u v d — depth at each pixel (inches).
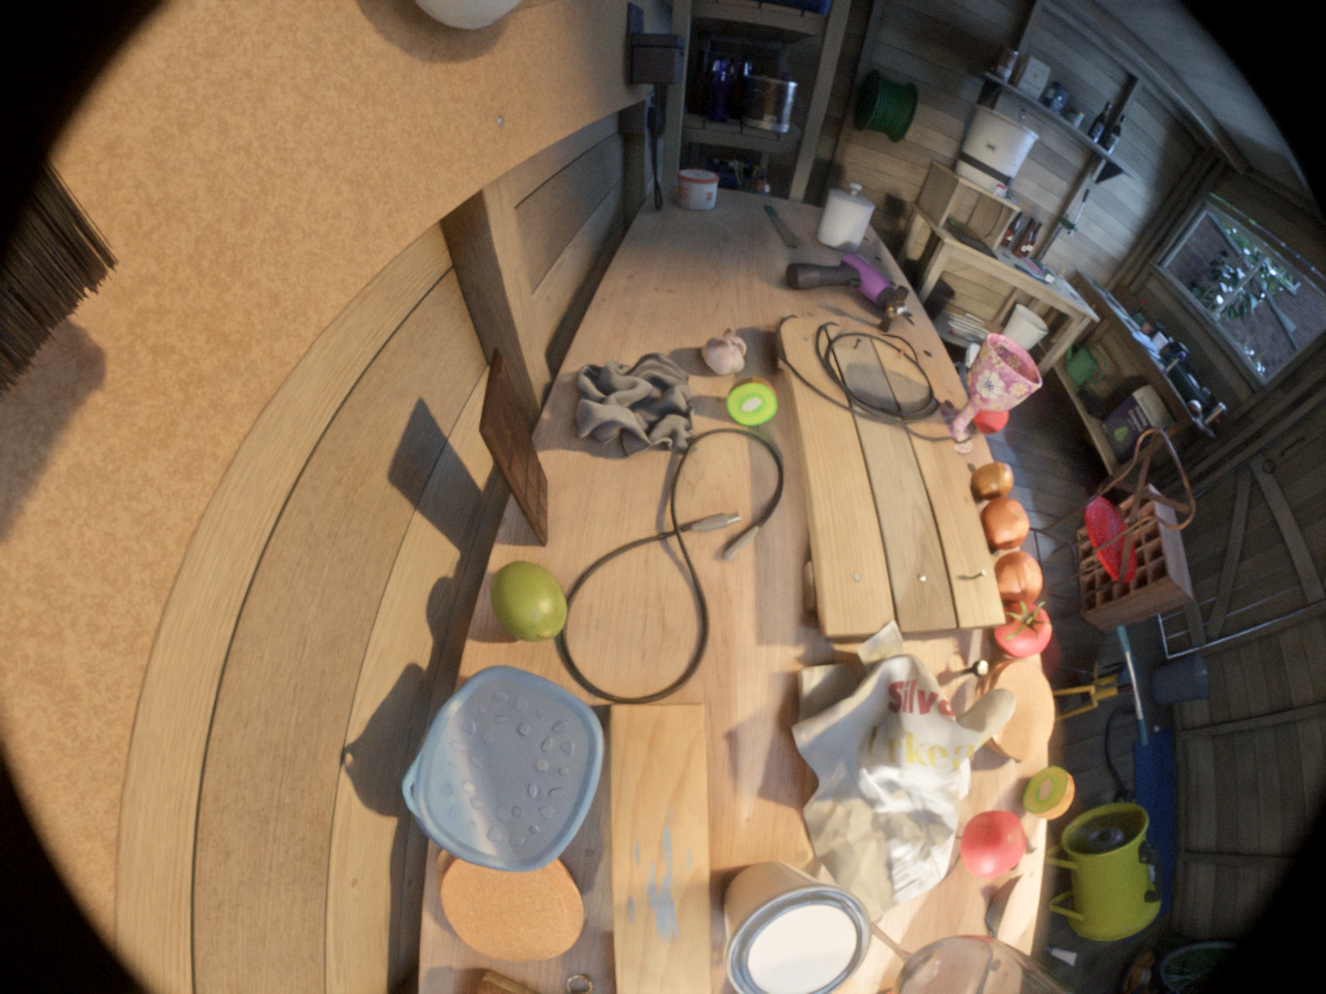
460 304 11.86
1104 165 36.34
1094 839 23.97
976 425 17.78
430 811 6.29
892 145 56.20
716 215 29.70
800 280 22.41
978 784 9.99
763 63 46.94
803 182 35.09
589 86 10.96
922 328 23.36
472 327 13.05
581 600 13.02
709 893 7.74
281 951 2.89
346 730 7.94
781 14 19.46
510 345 13.92
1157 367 42.25
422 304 9.81
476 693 8.99
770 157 65.39
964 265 75.90
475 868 7.65
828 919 5.82
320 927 4.42
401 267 8.36
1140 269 49.96
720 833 9.57
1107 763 35.10
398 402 9.82
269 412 5.39
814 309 22.67
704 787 9.32
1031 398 78.62
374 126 3.65
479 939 6.42
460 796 7.27
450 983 5.76
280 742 5.44
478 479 15.82
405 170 4.85
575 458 15.81
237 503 4.84
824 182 68.09
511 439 10.02
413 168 5.03
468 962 6.37
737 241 26.97
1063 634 47.61
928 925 7.35
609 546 14.06
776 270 24.92
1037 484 63.64
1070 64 23.72
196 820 2.65
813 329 19.04
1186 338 40.69
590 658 12.10
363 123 3.41
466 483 14.82
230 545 4.70
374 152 3.96
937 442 15.83
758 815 9.88
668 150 33.86
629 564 13.78
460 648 15.25
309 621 6.94
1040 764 10.06
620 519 14.61
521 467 10.78
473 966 6.32
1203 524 39.31
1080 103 29.29
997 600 12.17
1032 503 60.97
